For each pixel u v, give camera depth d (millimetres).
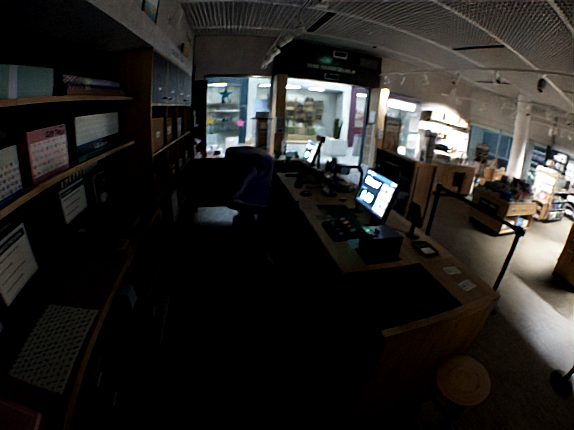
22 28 409
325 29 4549
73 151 858
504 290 2399
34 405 340
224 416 1219
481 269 2847
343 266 1239
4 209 419
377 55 6034
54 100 620
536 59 2625
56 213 988
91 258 1108
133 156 1631
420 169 3197
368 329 1249
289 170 2316
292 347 1805
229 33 5011
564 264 2364
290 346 1813
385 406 1192
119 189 1694
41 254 834
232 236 2155
